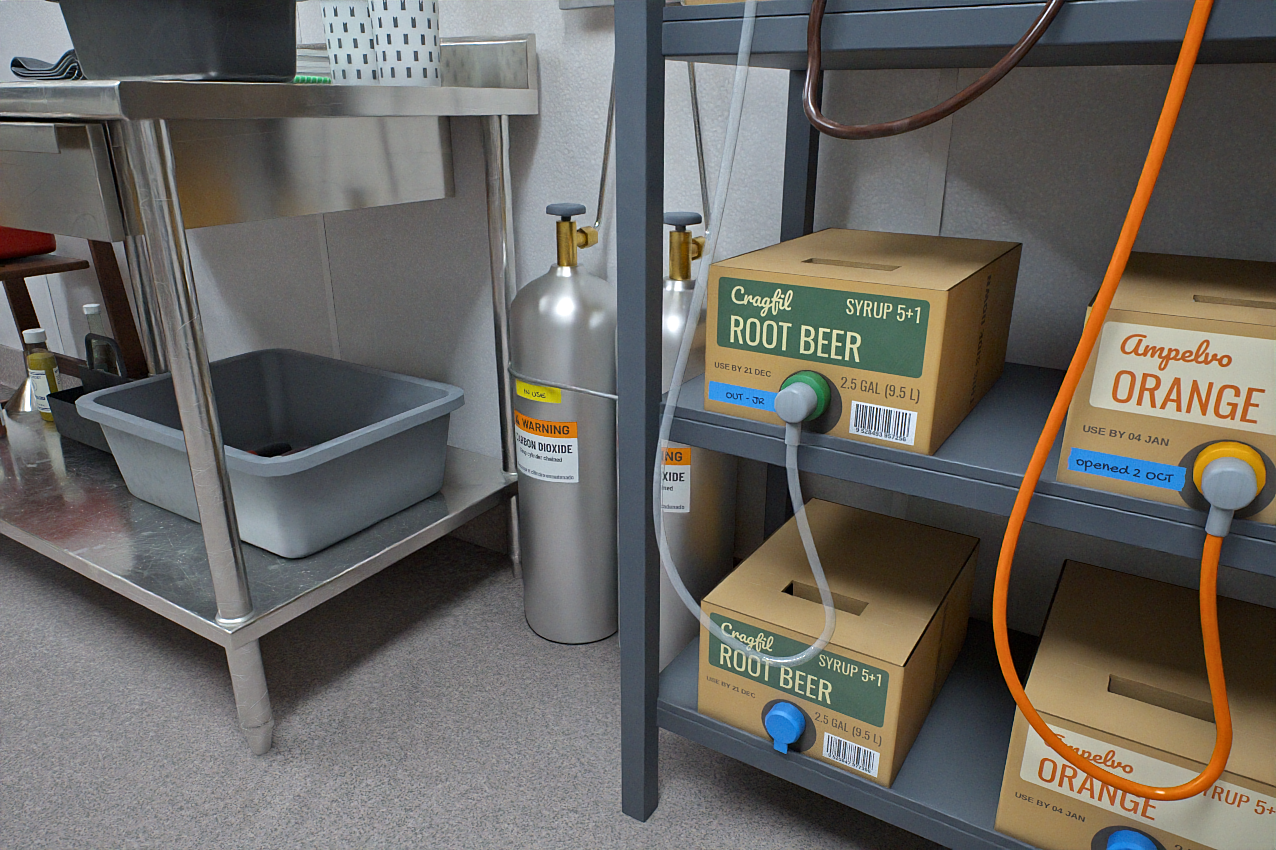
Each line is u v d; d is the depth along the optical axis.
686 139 1.287
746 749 1.003
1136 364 0.682
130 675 1.373
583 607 1.421
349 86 1.078
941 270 0.835
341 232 1.746
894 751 0.910
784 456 0.861
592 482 1.350
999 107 1.056
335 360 1.621
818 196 1.207
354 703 1.311
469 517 1.455
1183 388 0.670
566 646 1.449
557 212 1.261
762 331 0.847
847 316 0.796
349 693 1.333
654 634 1.017
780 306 0.829
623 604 0.999
